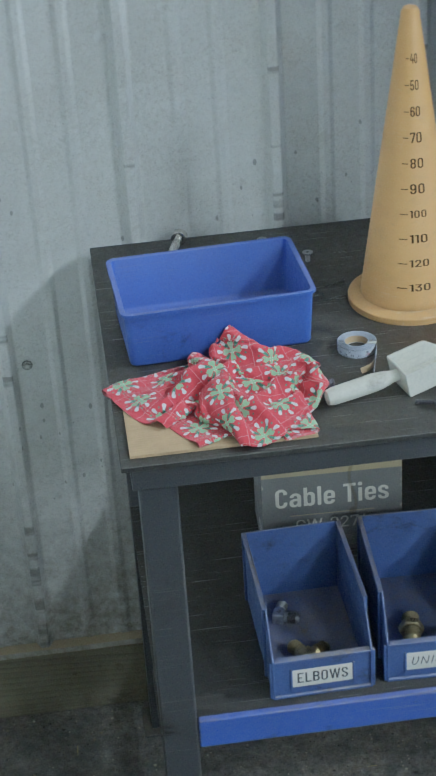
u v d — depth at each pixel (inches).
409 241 90.90
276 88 99.90
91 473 113.14
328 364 89.10
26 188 102.00
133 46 98.26
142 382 88.04
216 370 85.70
